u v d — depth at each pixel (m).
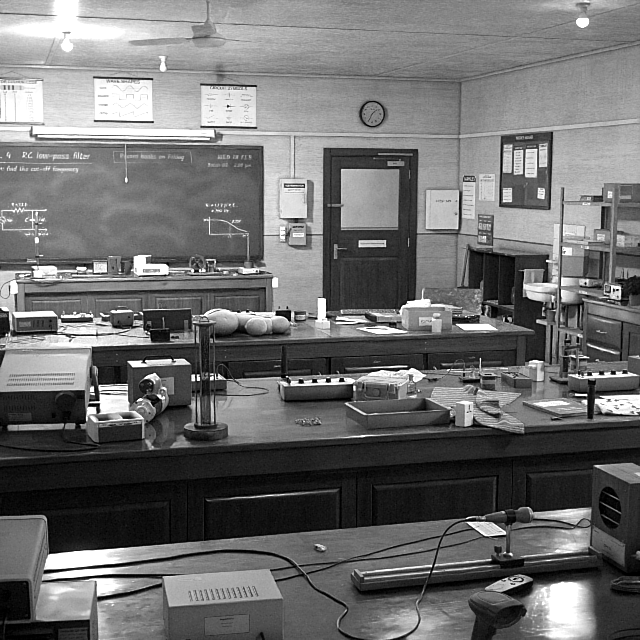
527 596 2.469
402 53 10.280
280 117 12.340
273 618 2.189
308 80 12.377
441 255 13.089
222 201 12.250
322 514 4.016
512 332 6.793
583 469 4.307
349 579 2.566
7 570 1.946
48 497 3.731
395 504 4.093
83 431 4.045
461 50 10.016
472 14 7.829
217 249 12.301
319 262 12.677
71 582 2.164
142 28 8.664
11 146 11.553
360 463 4.013
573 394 4.742
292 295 12.635
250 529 3.946
